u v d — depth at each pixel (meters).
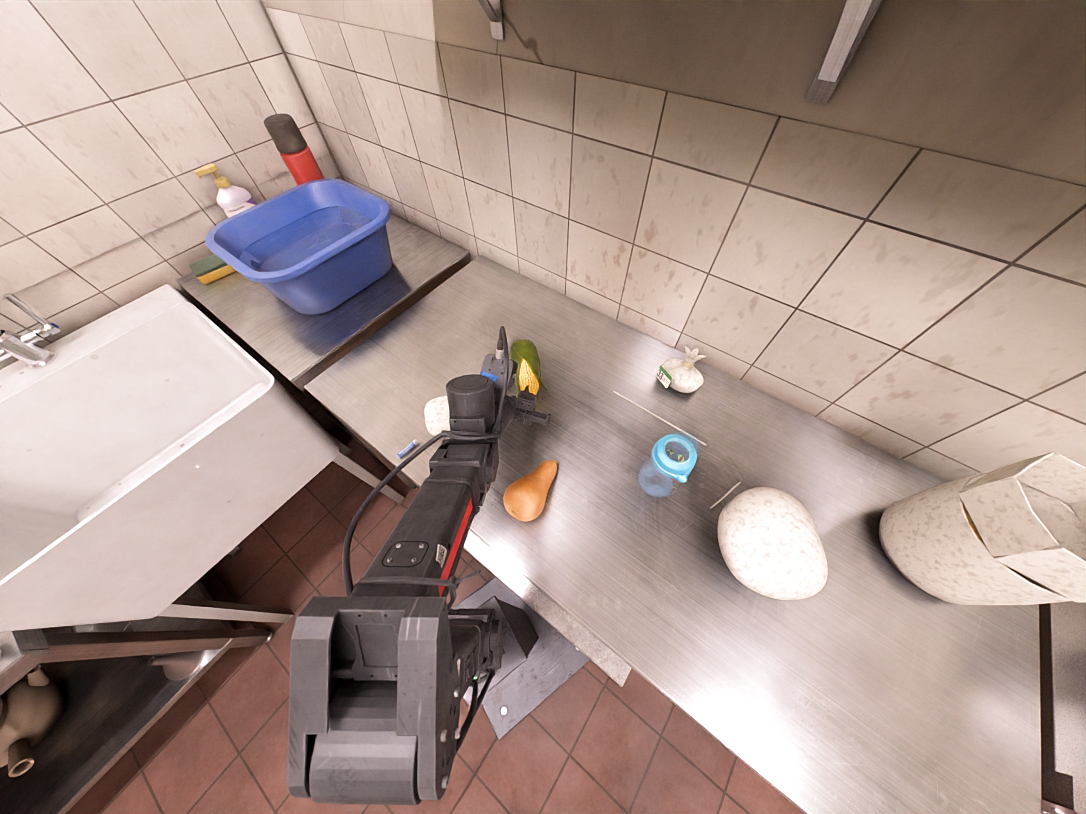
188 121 0.814
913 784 0.407
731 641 0.486
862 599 0.511
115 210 0.792
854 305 0.511
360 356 0.780
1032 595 0.397
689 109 0.470
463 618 0.438
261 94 0.891
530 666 1.136
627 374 0.743
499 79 0.600
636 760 1.021
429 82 0.690
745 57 0.405
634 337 0.800
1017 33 0.295
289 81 0.921
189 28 0.749
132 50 0.705
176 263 0.923
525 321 0.833
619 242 0.680
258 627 1.213
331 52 0.792
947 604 0.506
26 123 0.651
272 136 0.875
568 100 0.556
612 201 0.630
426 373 0.751
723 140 0.471
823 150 0.418
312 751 0.213
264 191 0.998
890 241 0.438
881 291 0.479
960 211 0.385
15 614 0.563
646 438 0.660
